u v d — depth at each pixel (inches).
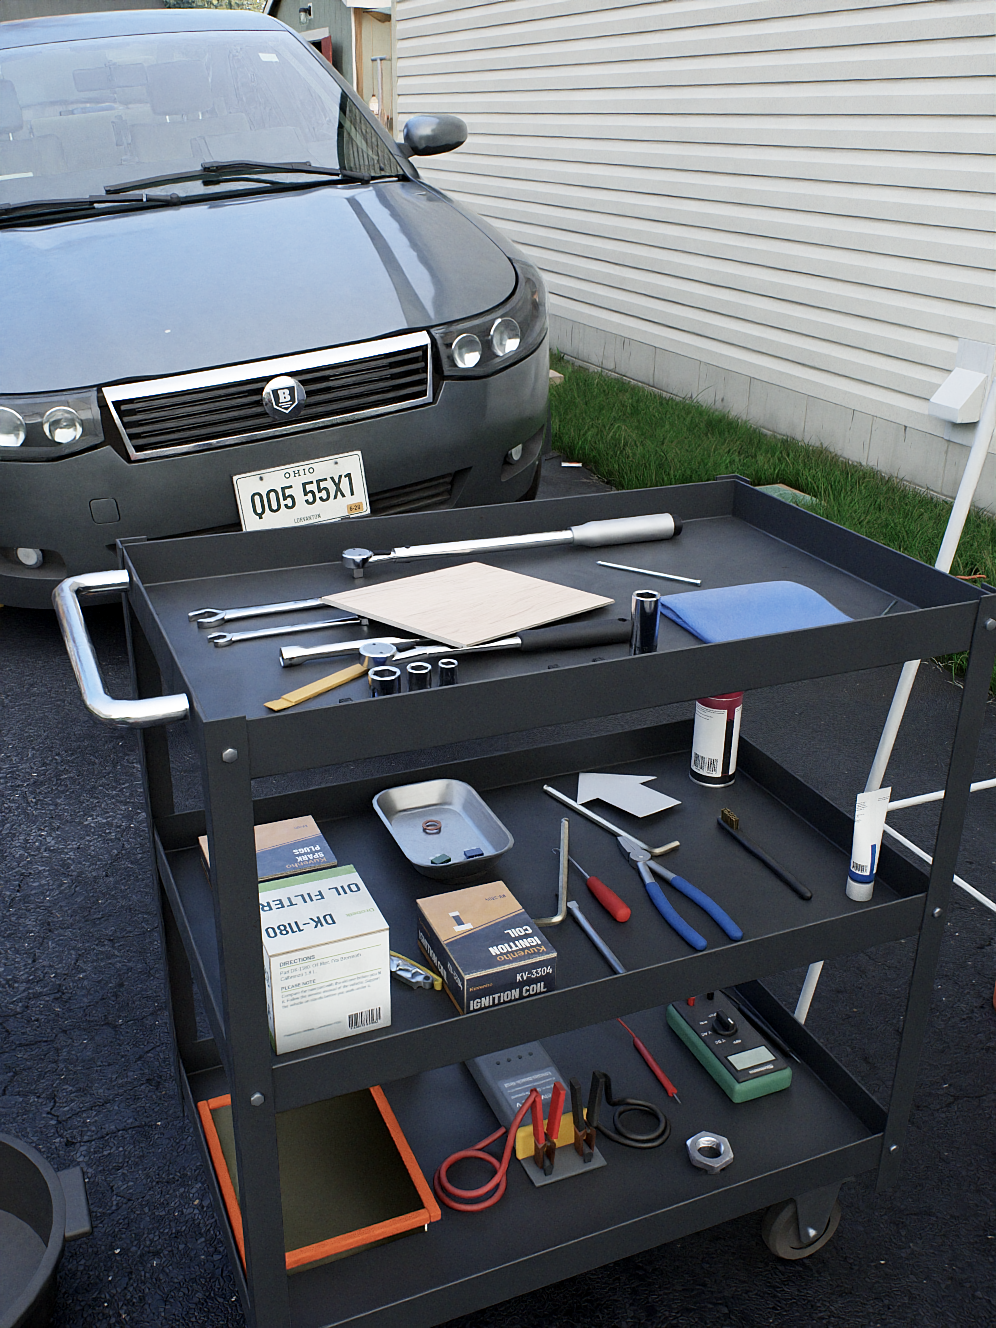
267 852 52.27
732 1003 64.59
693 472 178.07
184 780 99.19
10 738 105.43
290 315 116.61
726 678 41.02
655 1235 50.44
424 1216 50.07
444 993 45.89
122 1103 66.74
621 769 61.92
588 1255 49.25
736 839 55.83
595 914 50.59
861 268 181.88
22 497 110.29
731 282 212.10
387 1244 50.49
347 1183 51.80
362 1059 40.98
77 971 76.95
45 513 110.90
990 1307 55.95
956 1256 58.45
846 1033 72.68
